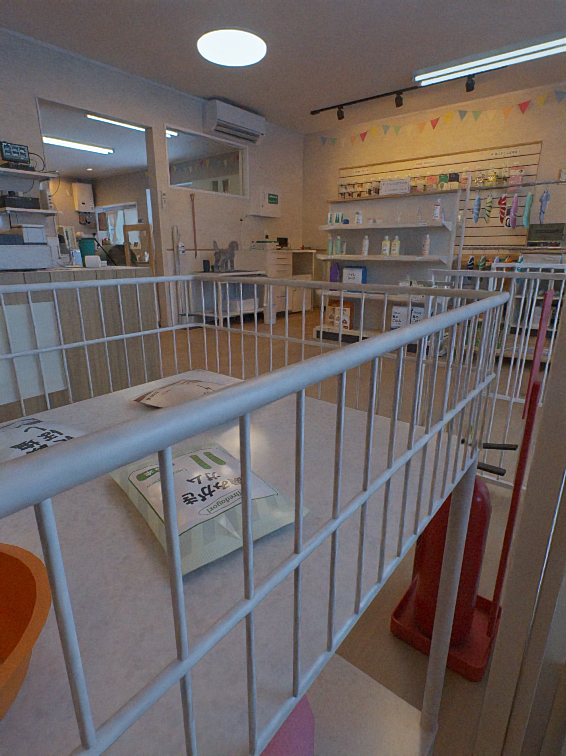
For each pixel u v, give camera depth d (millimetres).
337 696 621
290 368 144
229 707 192
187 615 240
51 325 540
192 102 4400
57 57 3358
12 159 3110
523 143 4302
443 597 510
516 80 3992
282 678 205
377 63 3630
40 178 3336
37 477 80
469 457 424
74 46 3329
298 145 5848
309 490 365
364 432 482
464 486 461
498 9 2816
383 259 3502
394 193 3557
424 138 4910
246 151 5112
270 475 390
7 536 307
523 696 543
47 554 87
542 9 2816
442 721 771
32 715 189
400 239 3604
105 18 2927
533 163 4294
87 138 6069
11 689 176
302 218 6213
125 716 112
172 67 3711
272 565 278
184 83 4067
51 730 183
